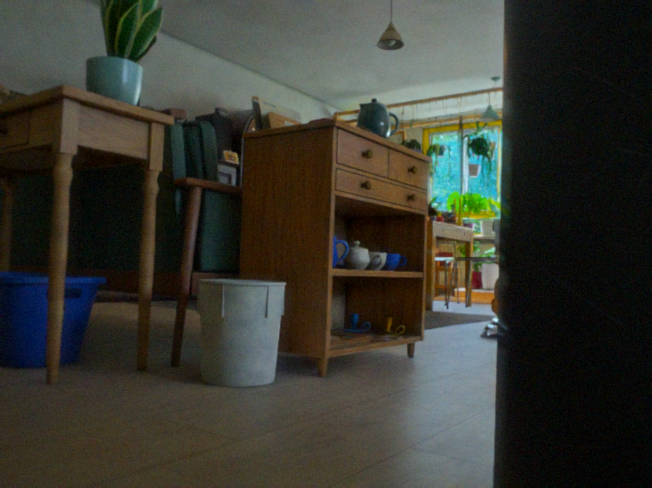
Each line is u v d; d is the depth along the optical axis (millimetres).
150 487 790
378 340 1918
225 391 1417
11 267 2456
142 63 5180
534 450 193
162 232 1832
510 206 220
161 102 5353
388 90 6866
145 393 1361
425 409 1304
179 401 1295
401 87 6736
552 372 187
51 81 4493
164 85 5380
